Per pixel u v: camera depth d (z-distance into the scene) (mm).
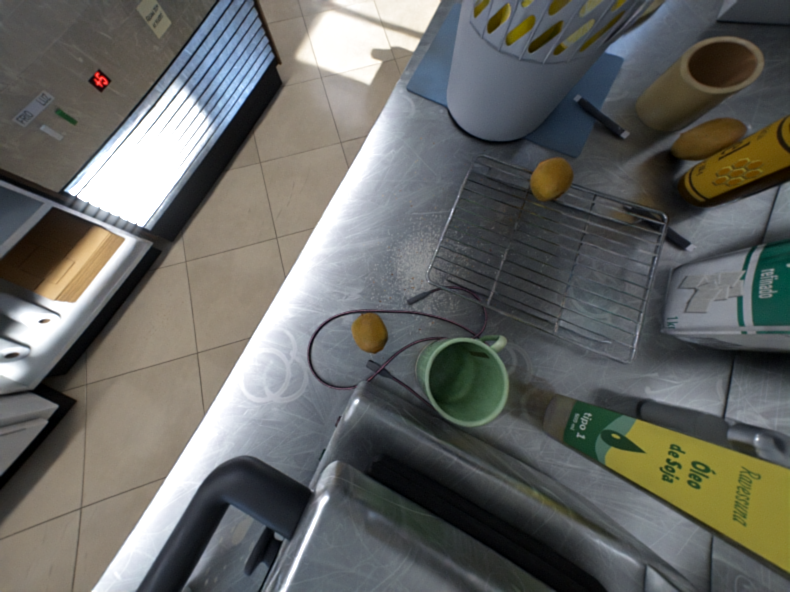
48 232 1117
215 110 1205
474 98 306
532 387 279
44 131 797
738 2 369
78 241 1107
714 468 145
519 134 339
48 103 787
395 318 299
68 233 1112
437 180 340
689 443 157
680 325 273
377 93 1504
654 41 382
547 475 260
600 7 207
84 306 1111
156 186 1112
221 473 120
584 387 279
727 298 247
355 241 322
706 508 141
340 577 101
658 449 167
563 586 133
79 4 776
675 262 309
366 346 254
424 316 299
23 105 757
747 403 263
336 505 109
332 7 1650
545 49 234
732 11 376
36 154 803
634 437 182
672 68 324
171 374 1158
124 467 1078
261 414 277
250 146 1432
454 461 176
